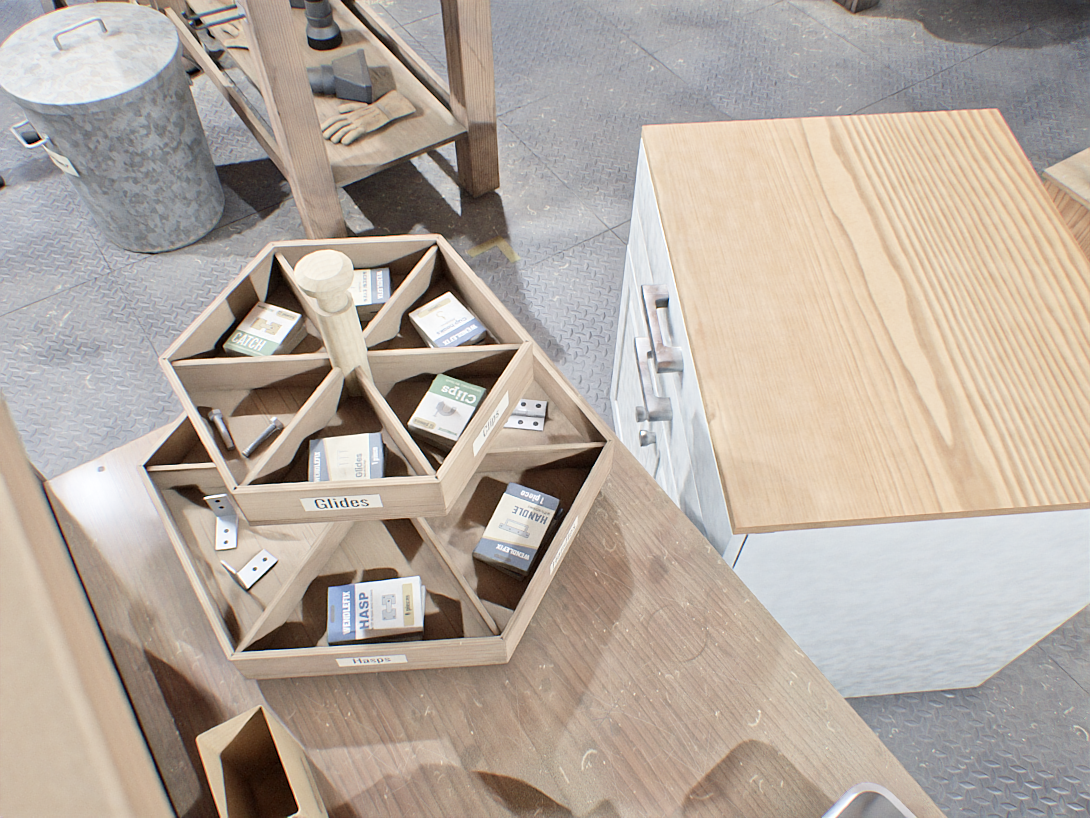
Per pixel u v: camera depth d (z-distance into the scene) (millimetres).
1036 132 2689
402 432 692
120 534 899
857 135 1450
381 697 806
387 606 800
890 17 3043
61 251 2384
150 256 2375
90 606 857
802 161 1411
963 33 2989
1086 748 1652
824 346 1193
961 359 1182
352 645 755
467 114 2245
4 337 2211
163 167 2177
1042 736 1664
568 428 938
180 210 2299
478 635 807
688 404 1245
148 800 111
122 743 113
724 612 854
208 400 757
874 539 1096
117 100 1970
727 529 1072
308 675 793
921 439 1108
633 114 2732
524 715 797
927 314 1227
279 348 767
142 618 848
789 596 1233
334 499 669
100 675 121
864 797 713
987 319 1222
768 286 1255
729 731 789
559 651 831
